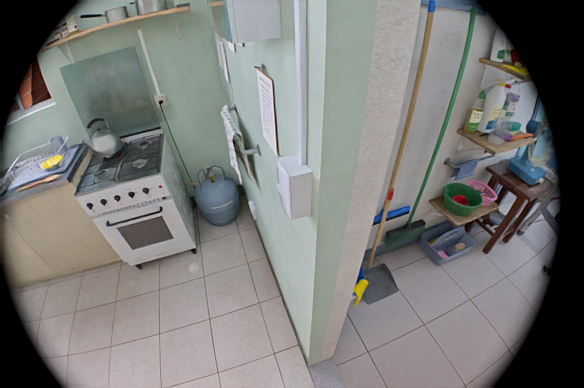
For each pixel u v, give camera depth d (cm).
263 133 77.4
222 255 189.4
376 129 41.5
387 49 33.0
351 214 54.2
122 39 137.2
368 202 53.4
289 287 115.3
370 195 52.1
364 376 121.9
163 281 175.1
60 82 137.7
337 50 31.1
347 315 148.2
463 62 88.8
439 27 83.3
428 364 121.9
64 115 150.7
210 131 194.3
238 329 146.6
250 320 150.4
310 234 59.3
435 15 79.8
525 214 153.4
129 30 135.5
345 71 33.3
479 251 172.5
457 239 176.2
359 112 38.3
